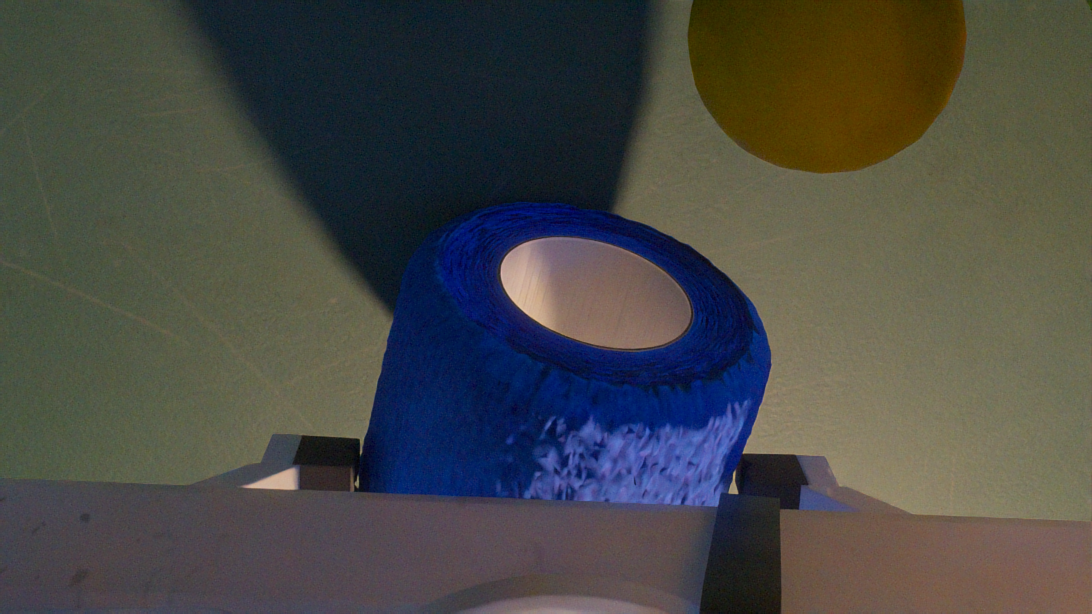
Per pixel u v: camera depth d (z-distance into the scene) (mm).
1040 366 345
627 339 304
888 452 352
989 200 322
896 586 225
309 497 243
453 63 293
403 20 288
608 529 238
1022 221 325
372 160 302
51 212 300
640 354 272
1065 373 347
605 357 269
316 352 322
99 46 284
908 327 336
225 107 293
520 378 262
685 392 266
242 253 309
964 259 328
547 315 305
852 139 154
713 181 312
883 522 244
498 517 240
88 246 304
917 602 221
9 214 299
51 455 328
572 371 264
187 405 325
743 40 152
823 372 339
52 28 281
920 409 347
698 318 285
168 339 317
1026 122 313
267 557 224
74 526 231
